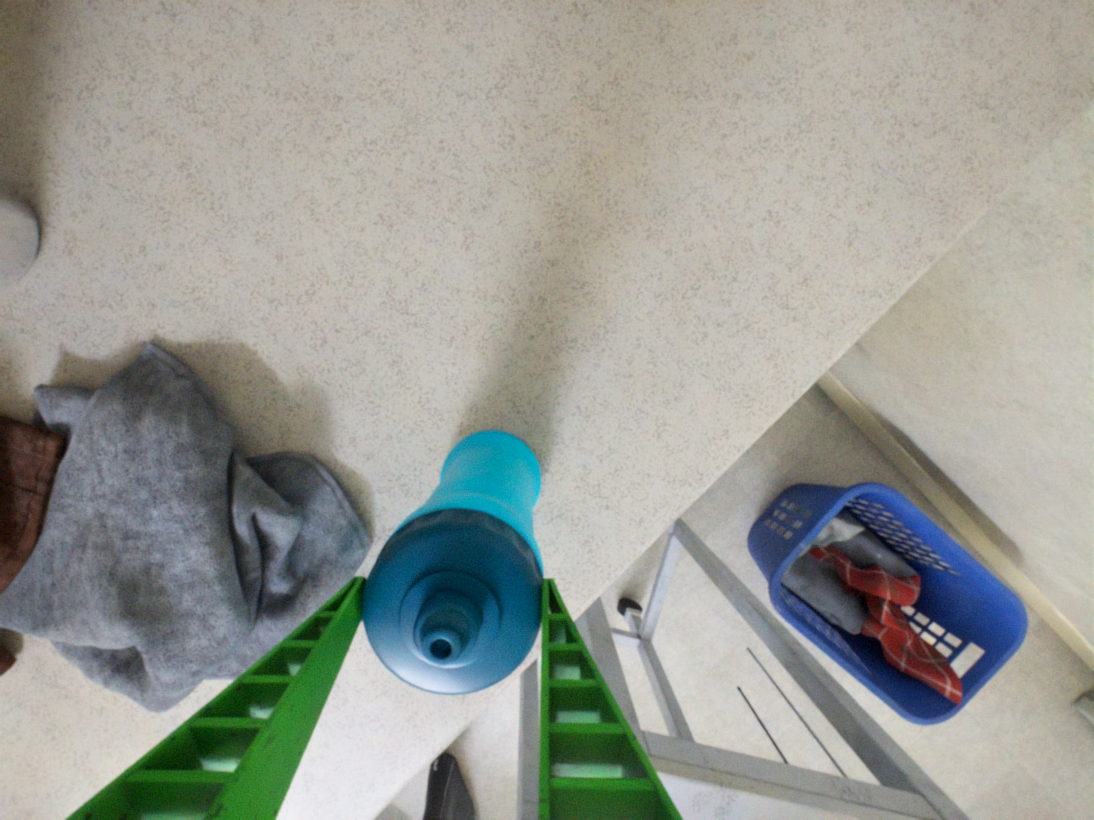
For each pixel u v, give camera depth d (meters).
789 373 0.346
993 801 1.410
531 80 0.322
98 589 0.299
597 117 0.326
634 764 0.105
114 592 0.297
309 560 0.342
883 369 0.985
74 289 0.328
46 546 0.321
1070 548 0.978
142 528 0.303
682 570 1.317
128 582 0.299
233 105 0.319
